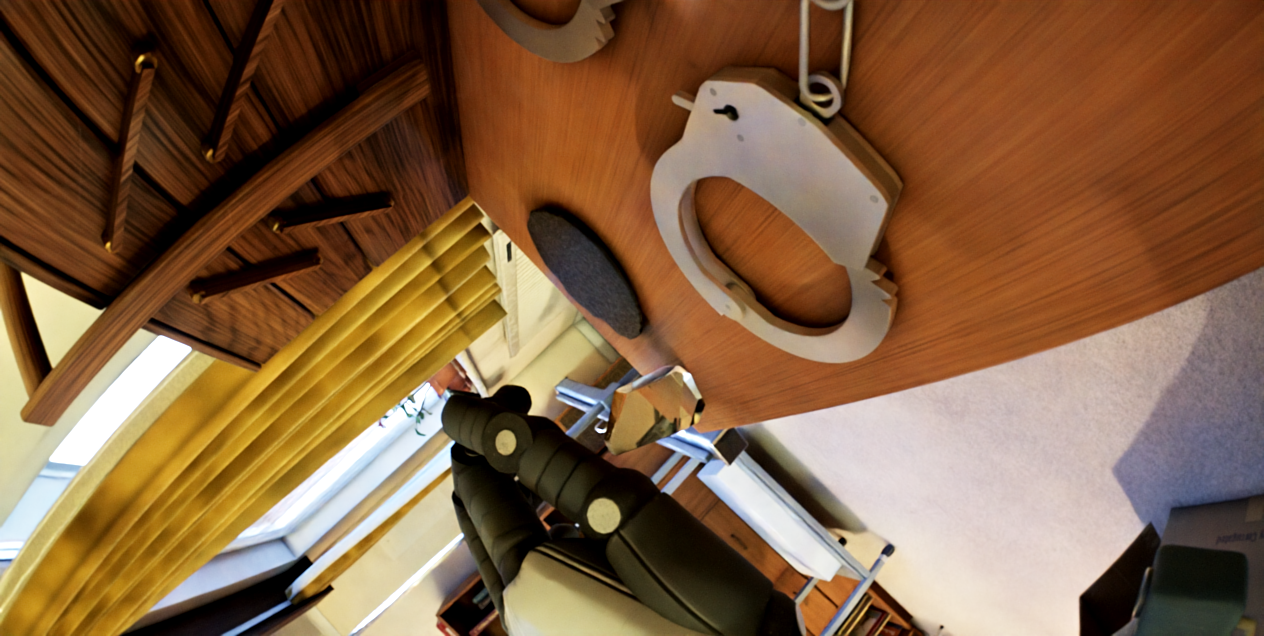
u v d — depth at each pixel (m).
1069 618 1.356
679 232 0.175
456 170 0.328
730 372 0.245
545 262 0.321
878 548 2.323
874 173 0.104
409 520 2.774
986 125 0.083
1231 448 0.582
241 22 0.131
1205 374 0.600
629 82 0.156
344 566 2.106
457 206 0.499
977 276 0.106
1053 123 0.071
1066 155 0.073
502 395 0.273
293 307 0.289
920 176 0.102
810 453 2.181
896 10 0.082
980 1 0.069
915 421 1.451
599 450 2.830
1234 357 0.529
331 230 0.265
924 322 0.128
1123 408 0.809
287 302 0.279
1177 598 0.054
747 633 0.139
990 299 0.106
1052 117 0.071
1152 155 0.059
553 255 0.300
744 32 0.112
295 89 0.173
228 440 0.431
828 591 2.568
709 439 0.987
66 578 0.300
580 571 0.162
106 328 0.150
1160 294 0.069
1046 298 0.093
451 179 0.333
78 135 0.104
